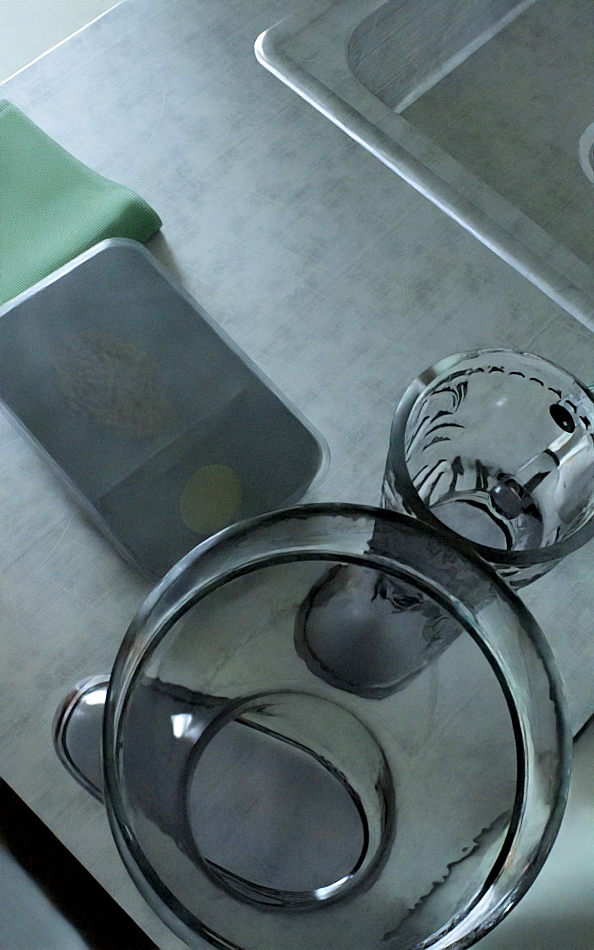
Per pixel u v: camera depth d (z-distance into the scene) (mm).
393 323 652
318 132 704
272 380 630
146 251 657
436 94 881
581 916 319
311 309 651
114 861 521
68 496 592
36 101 695
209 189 679
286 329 644
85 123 691
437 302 660
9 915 403
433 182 691
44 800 529
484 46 905
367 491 607
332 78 720
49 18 1823
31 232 649
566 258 678
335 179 690
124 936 716
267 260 662
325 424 622
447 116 873
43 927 450
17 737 539
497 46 907
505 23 917
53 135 686
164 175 681
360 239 674
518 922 377
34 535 581
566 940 314
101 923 659
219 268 657
